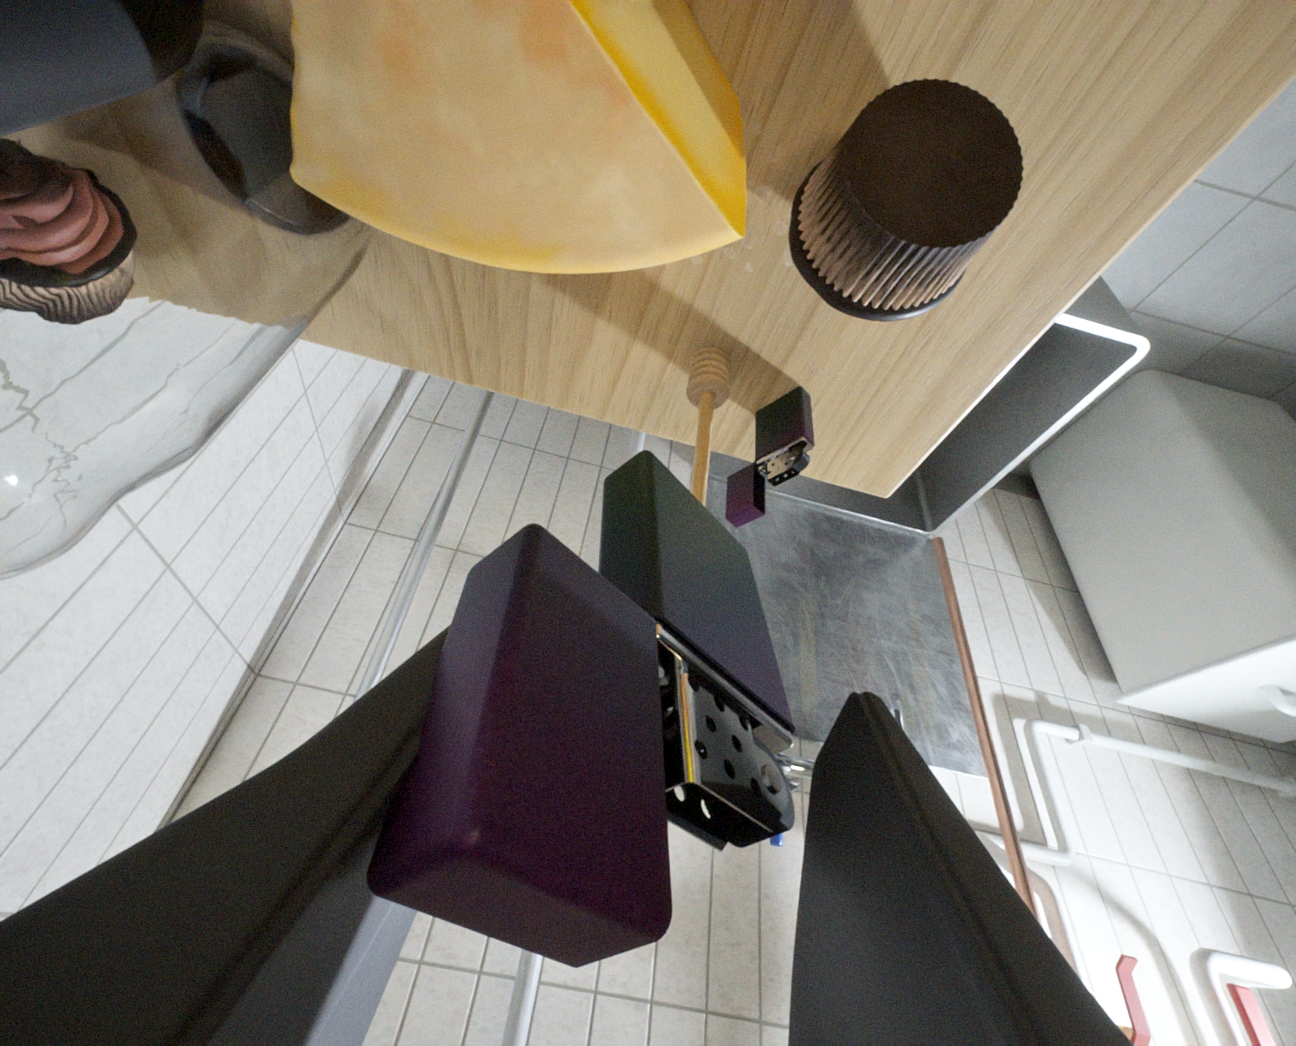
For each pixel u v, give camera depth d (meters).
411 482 1.022
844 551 1.158
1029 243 0.223
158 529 0.526
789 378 0.287
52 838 0.506
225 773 0.706
